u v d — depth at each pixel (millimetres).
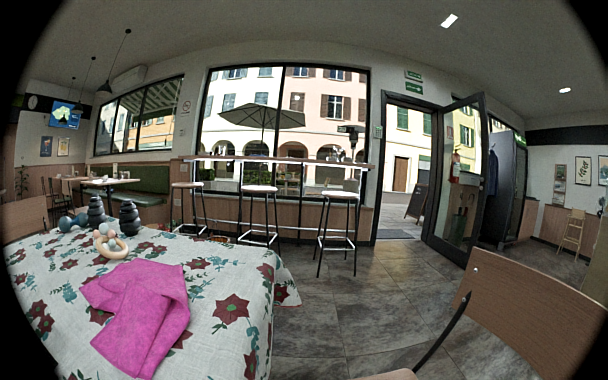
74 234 167
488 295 205
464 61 1576
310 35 1837
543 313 75
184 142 2052
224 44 1879
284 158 1781
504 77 1396
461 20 912
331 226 2242
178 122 2011
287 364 624
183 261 264
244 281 247
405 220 3823
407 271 1609
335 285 1400
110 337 58
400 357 638
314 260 1842
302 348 742
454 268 1557
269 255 346
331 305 1139
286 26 1646
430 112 2279
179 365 81
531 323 90
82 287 81
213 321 153
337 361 659
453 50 1466
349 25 1571
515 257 1473
